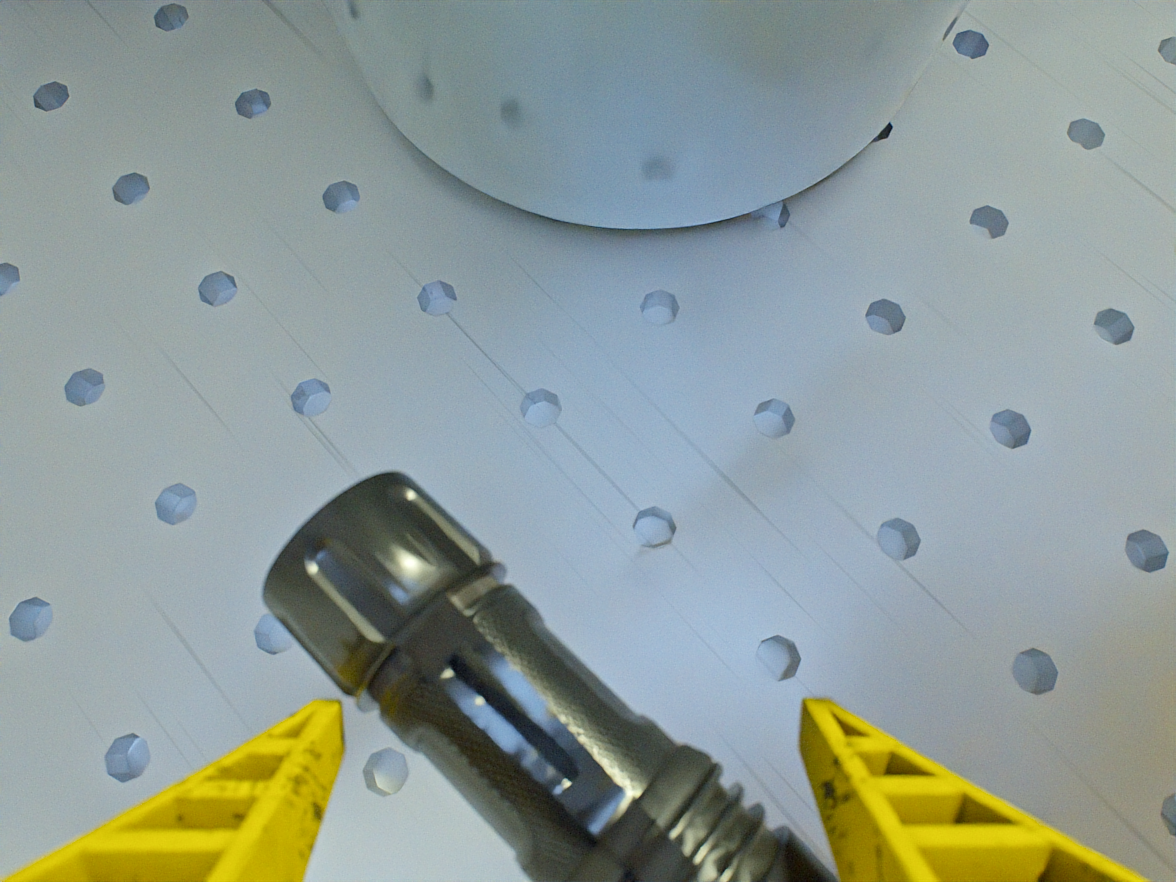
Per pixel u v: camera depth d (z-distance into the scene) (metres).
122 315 0.291
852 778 0.110
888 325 0.300
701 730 0.250
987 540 0.266
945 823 0.108
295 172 0.307
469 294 0.292
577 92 0.217
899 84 0.255
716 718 0.251
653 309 0.303
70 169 0.308
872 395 0.280
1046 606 0.259
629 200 0.267
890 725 0.250
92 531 0.269
